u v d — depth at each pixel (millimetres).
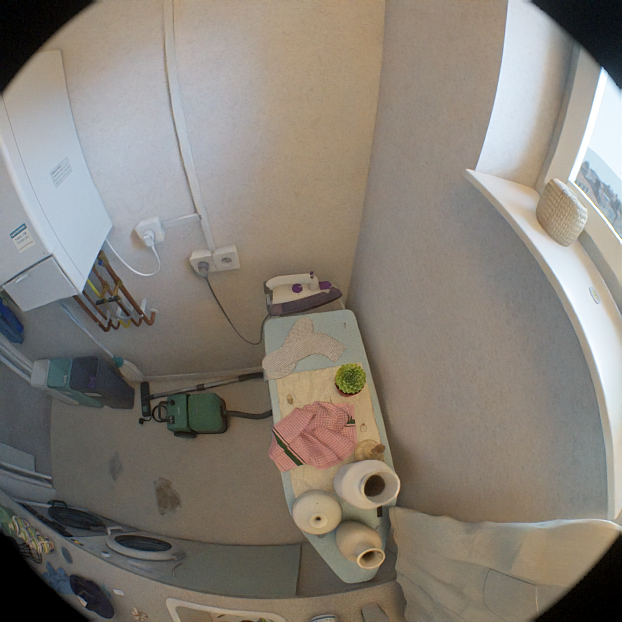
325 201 771
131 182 552
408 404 648
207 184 643
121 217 634
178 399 1398
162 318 1104
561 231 191
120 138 424
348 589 417
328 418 701
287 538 1126
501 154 254
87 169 436
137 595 251
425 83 298
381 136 549
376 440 716
